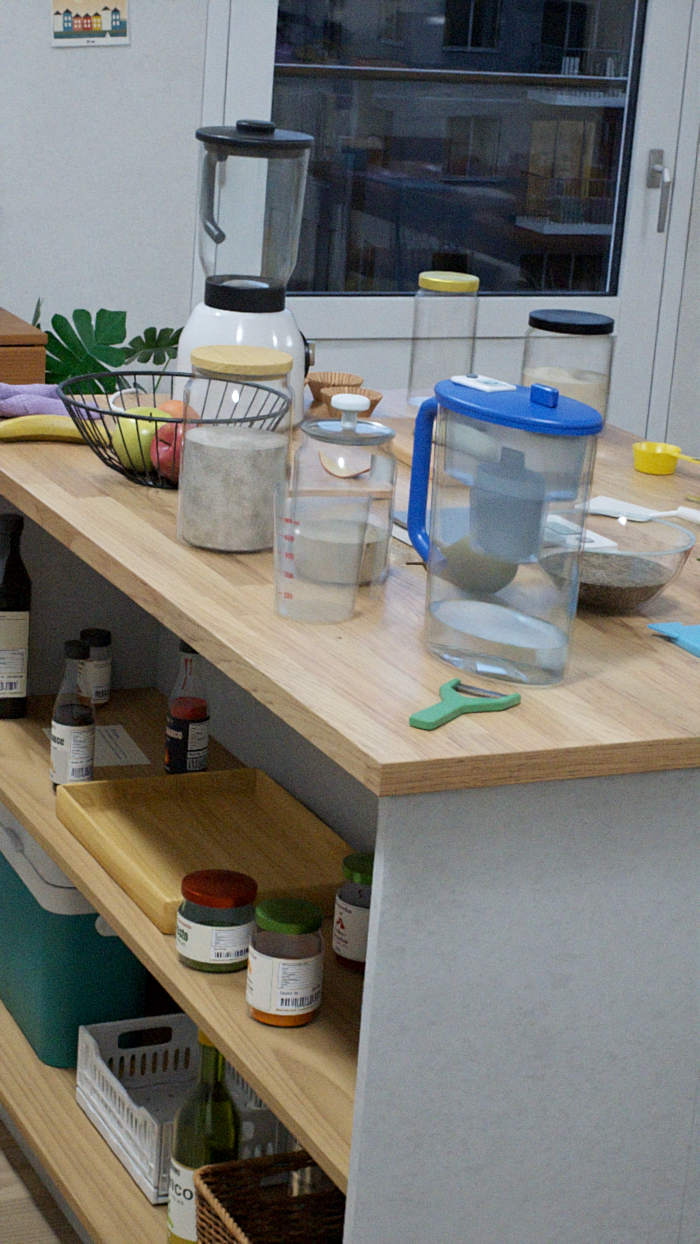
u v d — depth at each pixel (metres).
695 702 2.262
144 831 2.937
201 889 2.583
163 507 2.800
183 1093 3.141
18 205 4.676
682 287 5.341
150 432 2.895
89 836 2.870
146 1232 2.832
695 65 5.198
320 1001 2.504
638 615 2.522
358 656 2.320
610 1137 2.288
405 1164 2.199
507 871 2.155
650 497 3.021
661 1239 2.350
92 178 4.721
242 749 3.208
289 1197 2.713
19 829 3.231
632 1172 2.312
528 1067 2.226
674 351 5.382
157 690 3.461
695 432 5.456
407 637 2.390
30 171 4.667
